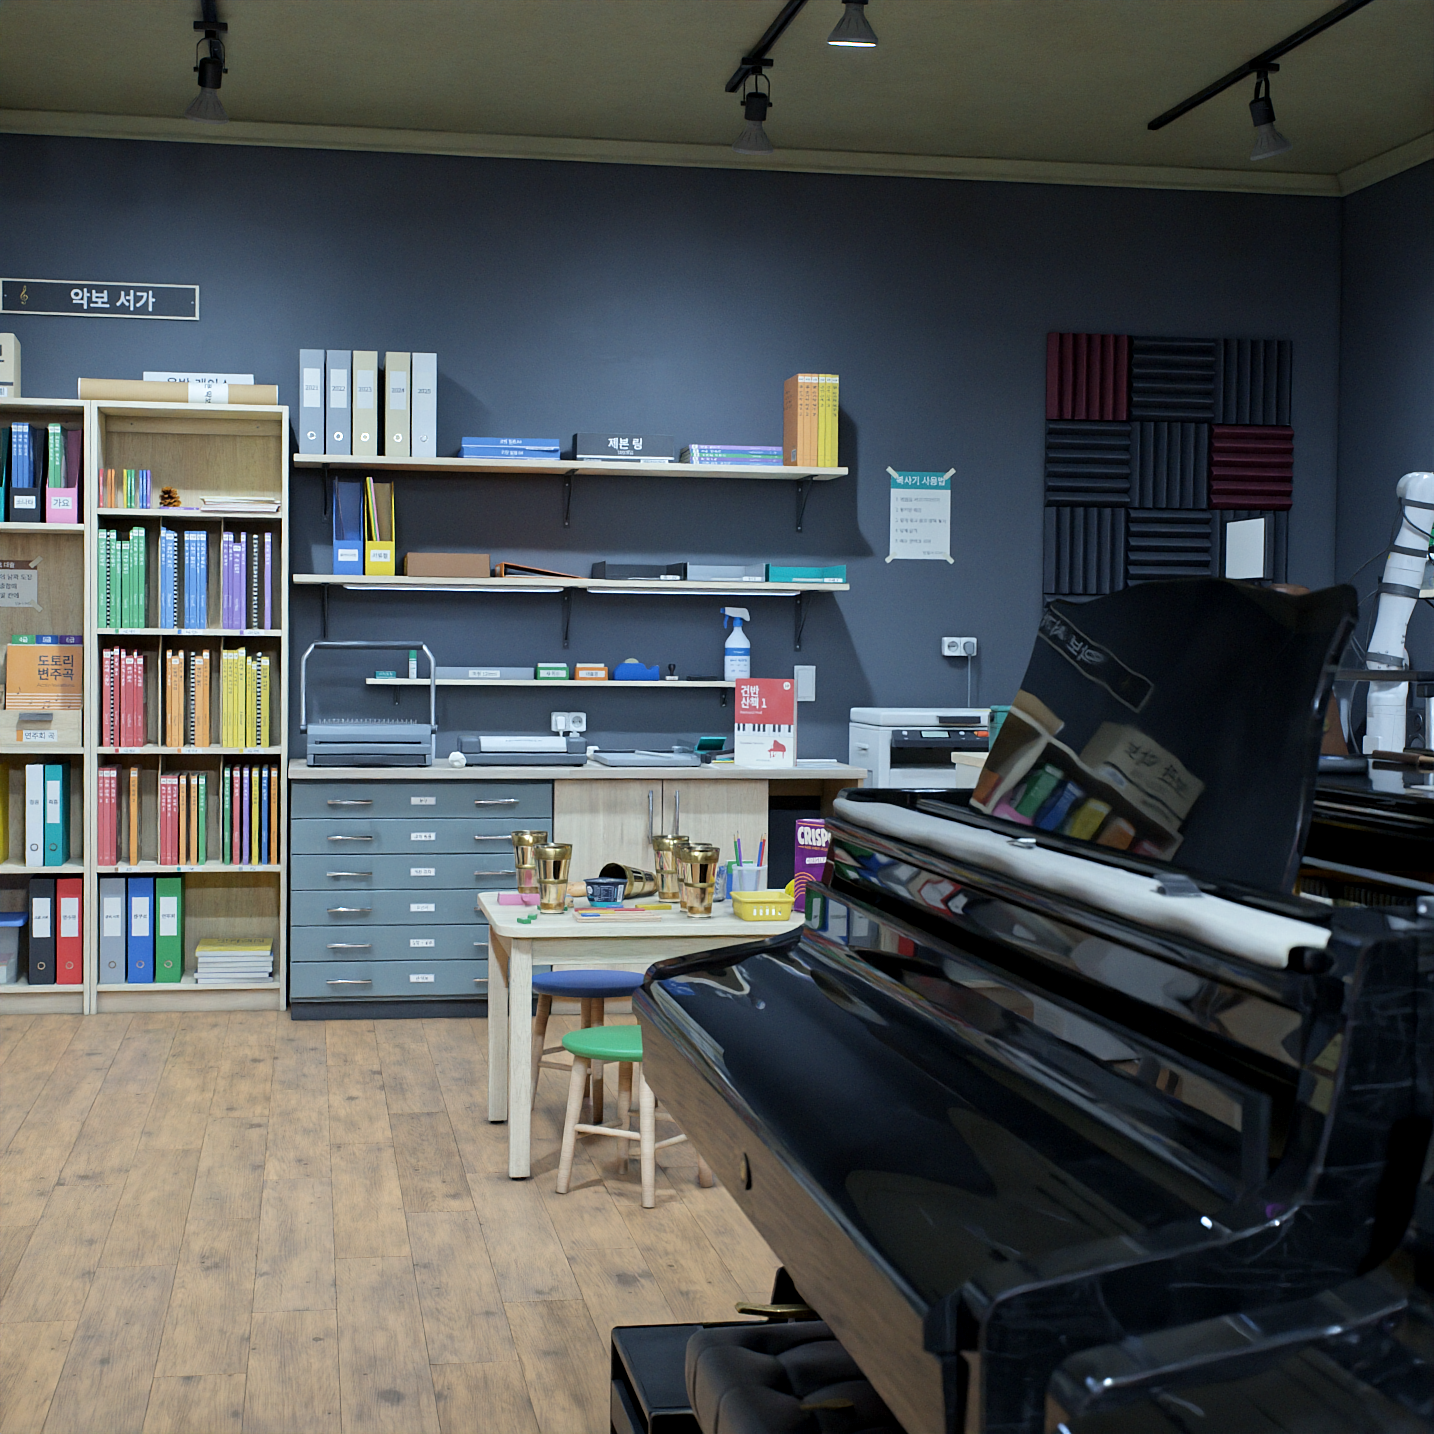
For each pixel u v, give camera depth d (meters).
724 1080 2.252
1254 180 8.040
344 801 6.999
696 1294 4.160
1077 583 7.974
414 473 7.598
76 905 7.164
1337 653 1.850
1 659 7.370
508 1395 3.595
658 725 7.771
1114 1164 1.698
